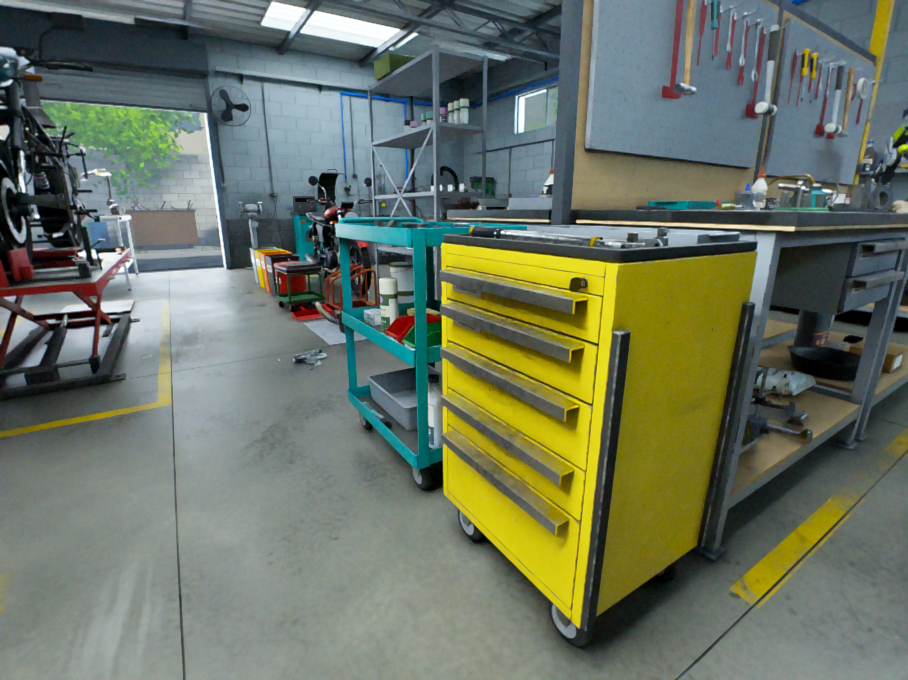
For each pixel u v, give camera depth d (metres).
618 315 0.661
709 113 1.603
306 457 1.659
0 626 0.953
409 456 1.382
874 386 1.692
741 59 1.550
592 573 0.775
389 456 1.668
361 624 0.982
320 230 5.340
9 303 2.516
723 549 1.180
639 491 0.820
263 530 1.275
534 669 0.882
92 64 5.604
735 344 0.890
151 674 0.863
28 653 0.895
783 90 1.848
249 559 1.166
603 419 0.703
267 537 1.248
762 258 0.960
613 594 0.863
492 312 0.920
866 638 0.928
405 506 1.384
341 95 7.358
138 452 1.684
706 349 0.831
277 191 7.232
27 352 2.889
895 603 1.011
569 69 1.243
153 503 1.387
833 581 1.081
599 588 0.799
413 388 1.966
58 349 2.553
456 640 0.945
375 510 1.365
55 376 2.312
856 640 0.925
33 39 5.062
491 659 0.904
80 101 5.605
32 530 1.256
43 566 1.126
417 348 1.256
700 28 1.468
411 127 3.926
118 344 2.896
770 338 2.571
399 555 1.185
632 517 0.829
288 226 7.452
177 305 4.350
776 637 0.939
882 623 0.962
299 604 1.032
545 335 0.766
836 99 2.034
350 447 1.731
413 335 1.417
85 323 3.560
